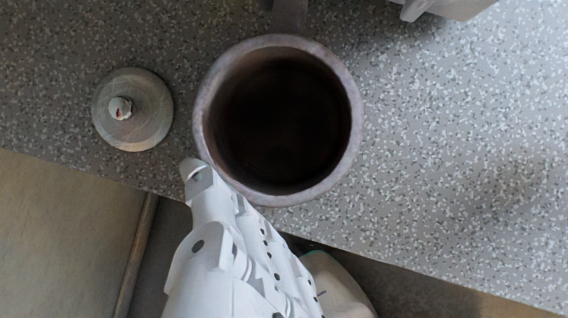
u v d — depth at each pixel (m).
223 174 0.199
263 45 0.194
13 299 0.652
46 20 0.302
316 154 0.294
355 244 0.307
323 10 0.296
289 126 0.293
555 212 0.301
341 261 1.234
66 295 0.836
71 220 0.763
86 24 0.302
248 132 0.294
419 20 0.294
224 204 0.115
